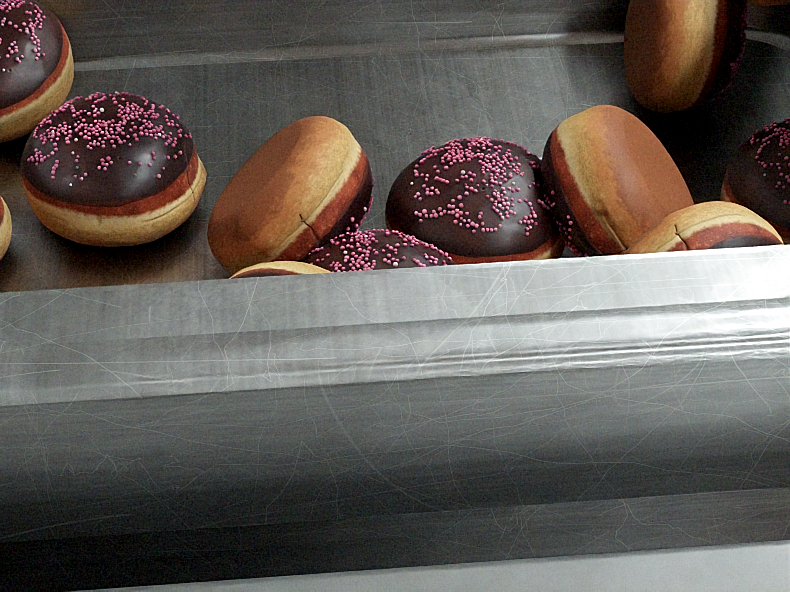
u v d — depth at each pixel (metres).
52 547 0.467
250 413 0.381
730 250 0.409
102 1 0.912
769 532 0.490
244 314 0.393
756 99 0.906
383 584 0.384
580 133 0.762
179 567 0.478
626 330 0.386
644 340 0.383
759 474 0.410
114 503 0.397
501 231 0.760
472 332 0.386
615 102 0.905
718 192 0.847
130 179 0.792
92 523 0.401
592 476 0.405
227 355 0.381
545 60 0.935
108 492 0.395
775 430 0.400
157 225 0.804
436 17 0.935
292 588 0.383
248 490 0.398
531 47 0.945
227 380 0.376
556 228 0.776
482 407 0.386
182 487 0.396
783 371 0.387
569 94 0.911
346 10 0.928
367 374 0.378
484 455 0.397
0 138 0.866
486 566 0.388
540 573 0.386
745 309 0.391
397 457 0.395
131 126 0.807
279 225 0.741
